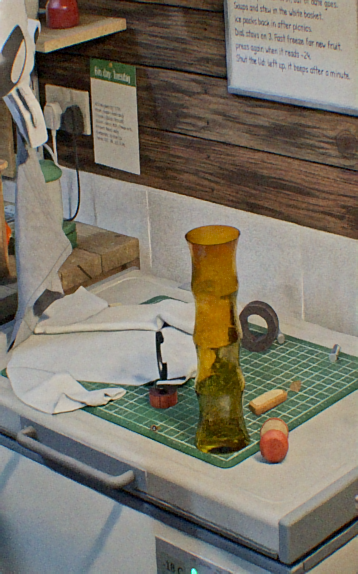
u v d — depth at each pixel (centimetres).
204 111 299.7
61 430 248.7
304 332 276.4
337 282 284.3
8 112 346.1
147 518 237.7
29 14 310.8
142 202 320.7
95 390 259.0
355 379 255.0
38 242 272.9
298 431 239.5
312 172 282.3
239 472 228.4
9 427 260.0
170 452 236.3
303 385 254.4
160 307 281.6
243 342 269.1
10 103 262.5
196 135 303.2
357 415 243.1
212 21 292.0
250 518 218.6
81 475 247.9
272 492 221.7
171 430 242.6
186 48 299.2
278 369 261.3
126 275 311.1
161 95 307.9
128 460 237.1
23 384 263.0
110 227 330.7
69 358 272.0
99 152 326.7
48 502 257.5
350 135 273.0
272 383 256.2
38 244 272.9
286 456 232.0
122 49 313.5
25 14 248.6
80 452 245.7
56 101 332.1
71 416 250.6
